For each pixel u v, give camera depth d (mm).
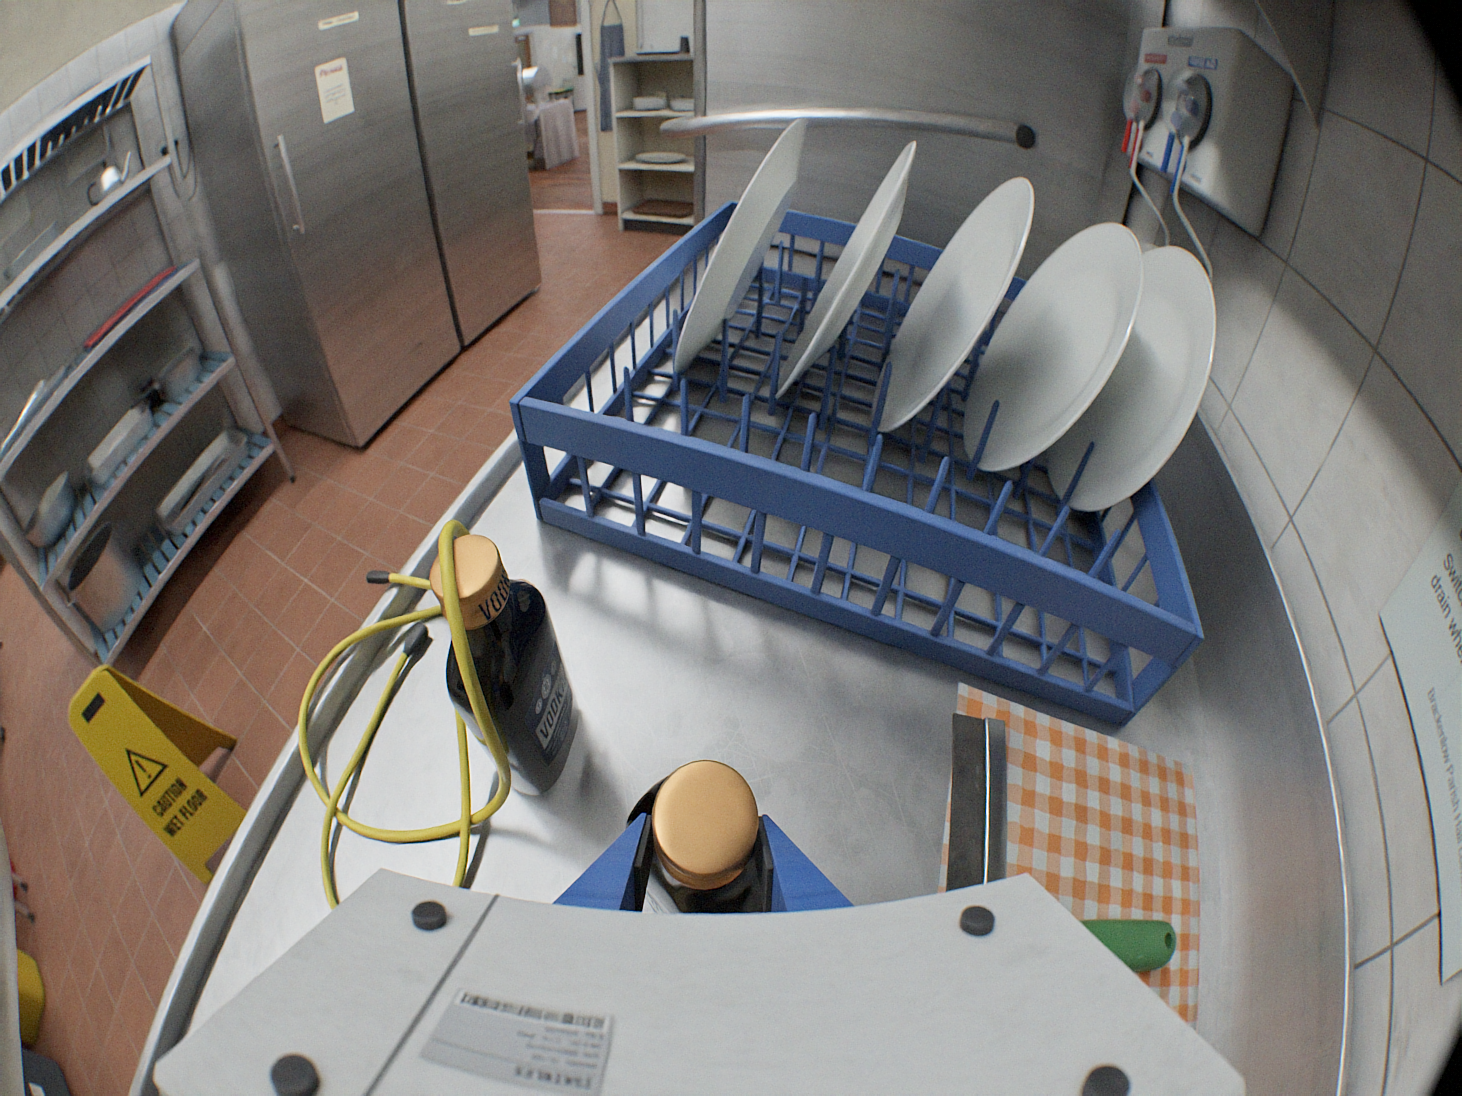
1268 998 100
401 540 1656
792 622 346
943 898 71
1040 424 349
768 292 666
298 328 1576
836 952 63
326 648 1384
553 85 9873
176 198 1119
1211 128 194
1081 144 453
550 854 256
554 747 263
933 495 338
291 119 1073
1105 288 302
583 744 296
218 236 1391
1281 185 159
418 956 57
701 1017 52
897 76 525
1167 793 243
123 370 1142
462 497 397
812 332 507
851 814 267
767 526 399
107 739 634
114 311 1014
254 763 1130
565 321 2589
